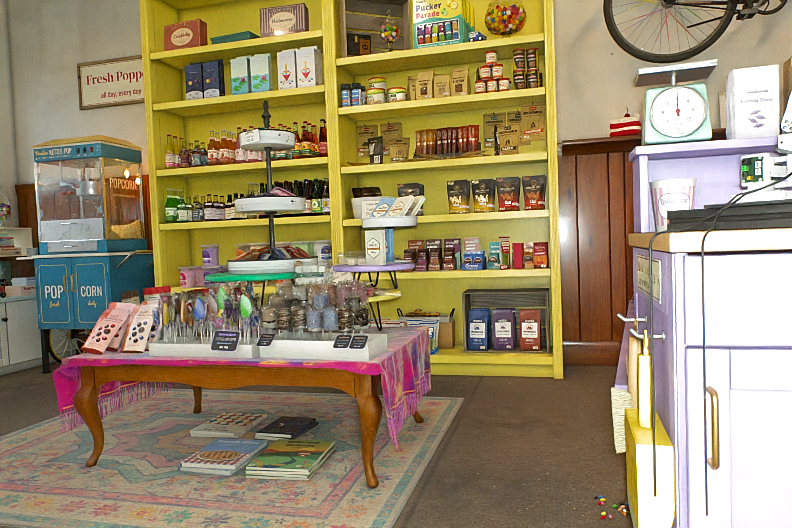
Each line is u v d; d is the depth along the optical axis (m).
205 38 3.916
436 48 3.434
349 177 3.783
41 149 3.981
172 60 4.031
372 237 2.372
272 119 4.100
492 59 3.383
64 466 2.248
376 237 2.355
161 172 3.947
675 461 0.938
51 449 2.449
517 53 3.347
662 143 1.276
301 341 1.997
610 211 3.584
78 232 3.940
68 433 2.658
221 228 4.245
